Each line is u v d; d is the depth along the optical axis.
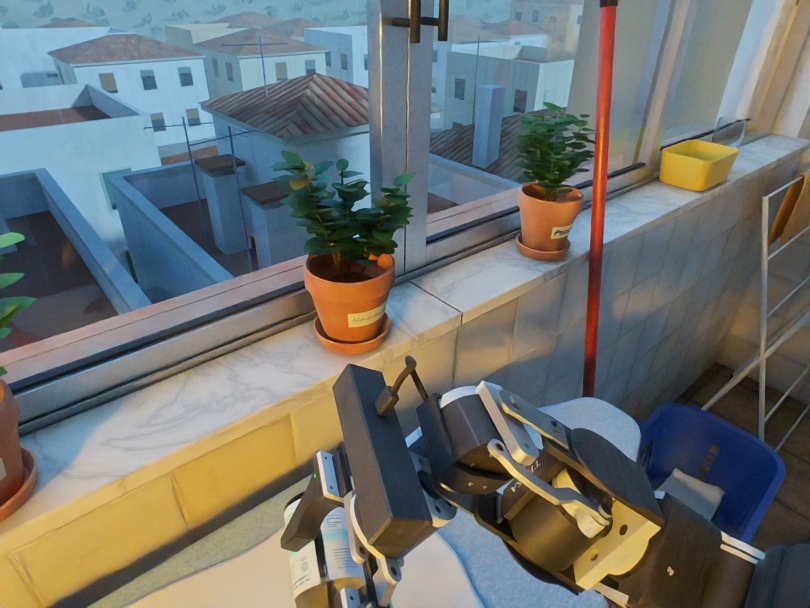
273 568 0.525
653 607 0.328
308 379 0.606
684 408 1.602
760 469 1.472
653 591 0.330
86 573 0.560
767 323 2.019
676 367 1.817
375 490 0.291
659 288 1.373
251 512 0.582
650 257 1.244
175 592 0.502
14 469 0.446
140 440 0.521
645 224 1.023
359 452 0.317
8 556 0.495
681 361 1.829
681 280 1.466
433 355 0.818
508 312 0.914
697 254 1.466
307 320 0.712
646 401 1.740
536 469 0.364
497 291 0.785
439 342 0.814
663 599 0.330
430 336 0.707
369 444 0.311
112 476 0.483
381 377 0.375
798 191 1.546
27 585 0.521
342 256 0.629
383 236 0.588
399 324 0.706
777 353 2.026
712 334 1.968
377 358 0.653
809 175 1.466
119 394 0.576
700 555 0.348
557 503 0.314
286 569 0.525
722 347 2.178
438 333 0.716
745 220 1.641
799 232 1.659
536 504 0.357
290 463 0.703
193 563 0.529
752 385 2.093
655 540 0.345
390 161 0.703
